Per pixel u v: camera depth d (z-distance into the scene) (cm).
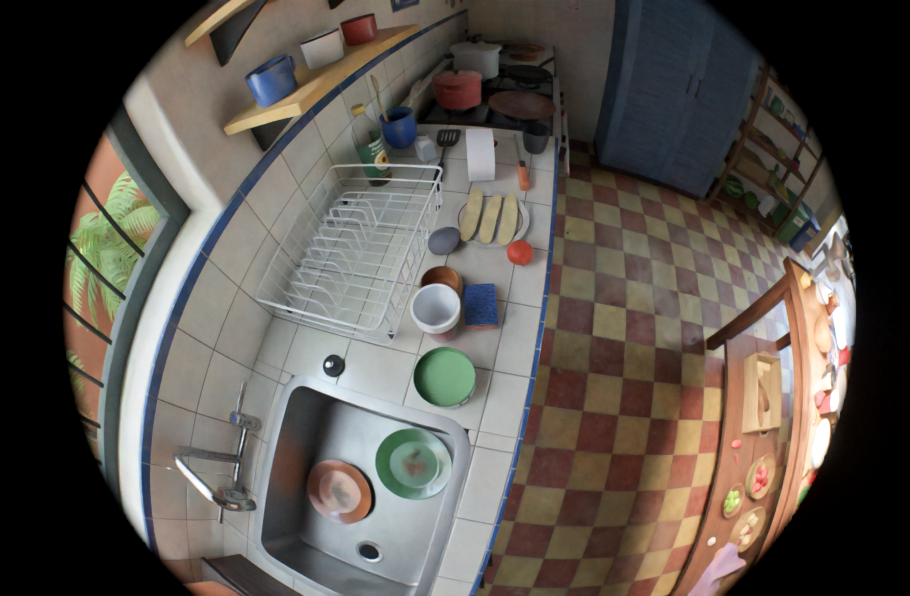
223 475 48.1
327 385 59.8
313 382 60.2
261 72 29.3
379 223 75.1
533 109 99.6
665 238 177.6
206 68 24.8
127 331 32.9
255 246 57.8
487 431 54.2
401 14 77.1
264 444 54.1
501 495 48.4
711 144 137.4
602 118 186.6
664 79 115.0
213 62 25.5
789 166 103.8
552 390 142.7
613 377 142.1
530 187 80.2
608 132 172.3
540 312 64.1
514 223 71.9
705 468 109.5
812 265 154.9
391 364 61.3
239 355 57.2
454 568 41.5
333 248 75.8
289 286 71.9
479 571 40.9
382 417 74.5
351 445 71.4
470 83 92.4
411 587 50.9
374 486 66.3
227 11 13.4
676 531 95.3
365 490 64.6
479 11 137.7
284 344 64.8
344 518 60.9
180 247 43.3
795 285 61.6
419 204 79.9
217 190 42.8
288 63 32.3
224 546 39.2
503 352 60.8
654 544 95.0
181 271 40.0
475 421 55.2
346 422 74.2
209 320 47.0
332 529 60.2
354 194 84.4
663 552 90.5
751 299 150.5
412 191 82.5
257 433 55.2
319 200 77.7
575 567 98.1
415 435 70.9
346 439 72.2
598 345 150.4
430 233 72.0
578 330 155.0
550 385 143.9
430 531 60.3
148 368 31.4
